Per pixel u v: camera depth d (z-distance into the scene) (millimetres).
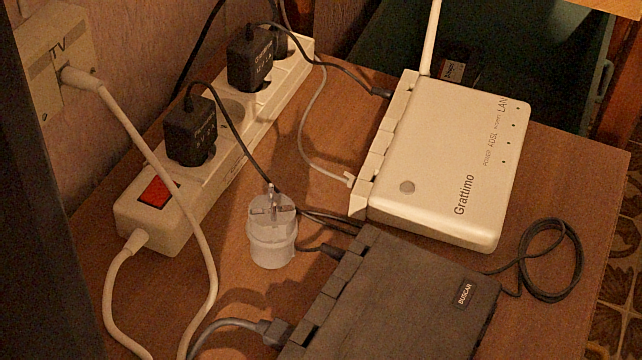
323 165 713
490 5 1550
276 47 746
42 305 275
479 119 715
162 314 600
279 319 572
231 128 622
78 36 569
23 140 235
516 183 709
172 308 604
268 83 747
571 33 1523
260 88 741
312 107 765
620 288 1278
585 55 1529
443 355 543
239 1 878
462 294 575
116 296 609
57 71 560
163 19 735
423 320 560
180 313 601
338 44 1294
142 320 596
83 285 301
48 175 254
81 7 566
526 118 723
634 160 1478
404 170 668
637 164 1472
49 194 258
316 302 568
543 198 699
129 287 615
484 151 688
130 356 575
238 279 625
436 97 733
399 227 657
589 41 1513
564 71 1582
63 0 588
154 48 738
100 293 610
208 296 606
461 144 693
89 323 316
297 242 653
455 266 595
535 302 623
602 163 732
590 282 639
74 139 665
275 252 611
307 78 793
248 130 688
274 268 627
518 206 691
